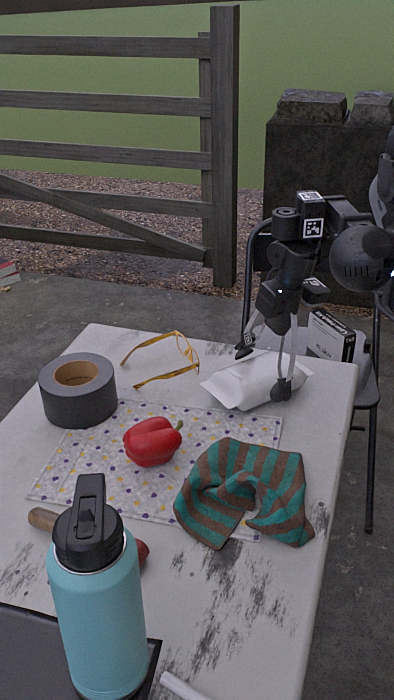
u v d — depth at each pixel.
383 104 2.429
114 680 0.646
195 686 0.694
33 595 0.797
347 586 1.631
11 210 4.069
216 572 0.819
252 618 0.762
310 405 1.110
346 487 1.928
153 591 0.797
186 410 1.101
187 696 0.673
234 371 1.118
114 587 0.573
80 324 2.808
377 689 1.405
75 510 0.585
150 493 0.936
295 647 0.729
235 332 2.716
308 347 1.780
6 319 2.863
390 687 1.408
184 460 0.994
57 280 3.188
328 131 2.487
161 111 2.740
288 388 1.076
